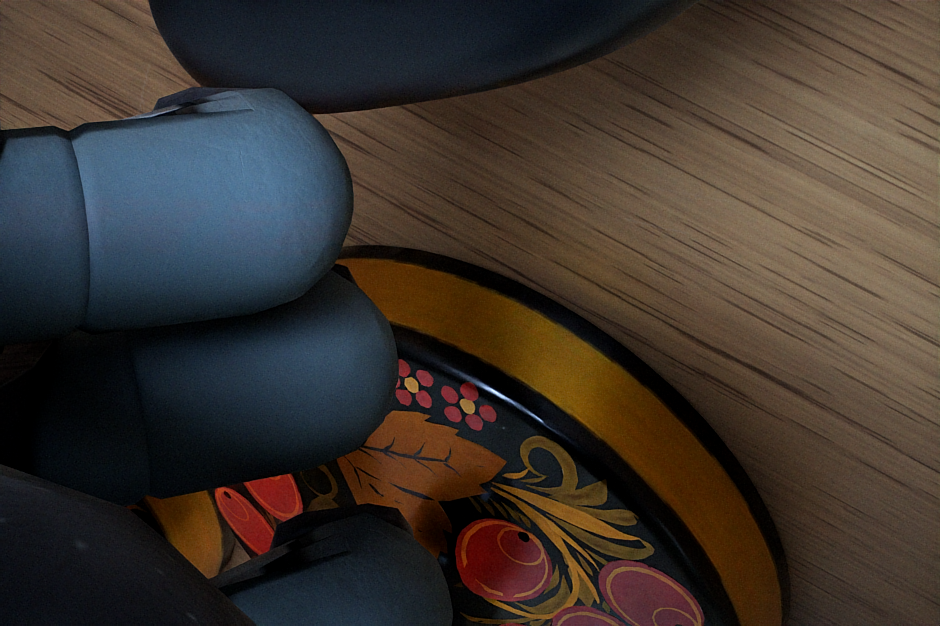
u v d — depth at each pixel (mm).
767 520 275
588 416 260
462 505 274
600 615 276
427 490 275
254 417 134
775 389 257
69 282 117
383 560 140
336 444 138
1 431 128
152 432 132
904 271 231
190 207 119
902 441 251
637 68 232
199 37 184
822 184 229
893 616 277
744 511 271
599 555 268
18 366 128
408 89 174
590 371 263
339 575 139
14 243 115
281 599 137
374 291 272
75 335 132
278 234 121
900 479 256
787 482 269
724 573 268
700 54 225
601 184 248
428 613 140
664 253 251
